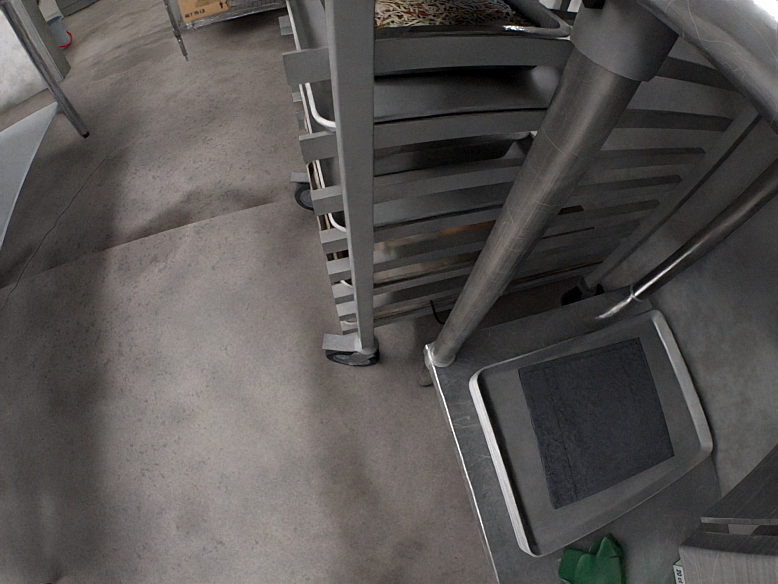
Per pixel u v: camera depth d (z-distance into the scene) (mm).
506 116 294
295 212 1076
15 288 936
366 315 572
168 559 653
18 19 670
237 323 920
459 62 234
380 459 791
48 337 870
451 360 637
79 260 990
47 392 798
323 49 201
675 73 265
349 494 754
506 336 662
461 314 436
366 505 744
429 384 825
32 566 566
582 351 615
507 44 224
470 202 463
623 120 325
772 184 336
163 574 634
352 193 305
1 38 1071
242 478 756
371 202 323
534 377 589
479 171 359
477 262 352
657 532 495
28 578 544
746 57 51
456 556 696
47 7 1995
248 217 1066
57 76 1512
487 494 542
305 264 1000
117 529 667
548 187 217
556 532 481
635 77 130
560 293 985
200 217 1064
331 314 939
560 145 188
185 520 701
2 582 509
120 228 1045
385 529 722
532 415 562
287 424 817
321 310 943
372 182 299
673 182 484
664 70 261
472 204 462
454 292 656
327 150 284
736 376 519
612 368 597
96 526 661
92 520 666
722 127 360
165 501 715
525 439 549
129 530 671
